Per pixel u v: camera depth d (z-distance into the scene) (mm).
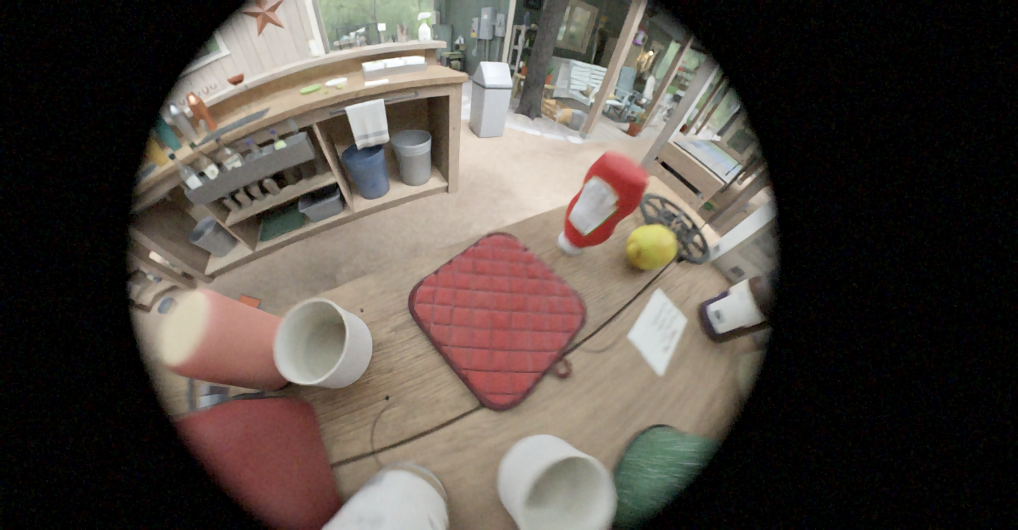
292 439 117
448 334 221
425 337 229
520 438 170
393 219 1547
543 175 1944
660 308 245
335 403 183
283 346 160
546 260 291
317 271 1282
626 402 181
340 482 139
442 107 1198
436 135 1484
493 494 140
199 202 709
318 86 926
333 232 1472
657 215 343
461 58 4546
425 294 246
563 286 256
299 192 1118
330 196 1552
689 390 177
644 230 256
